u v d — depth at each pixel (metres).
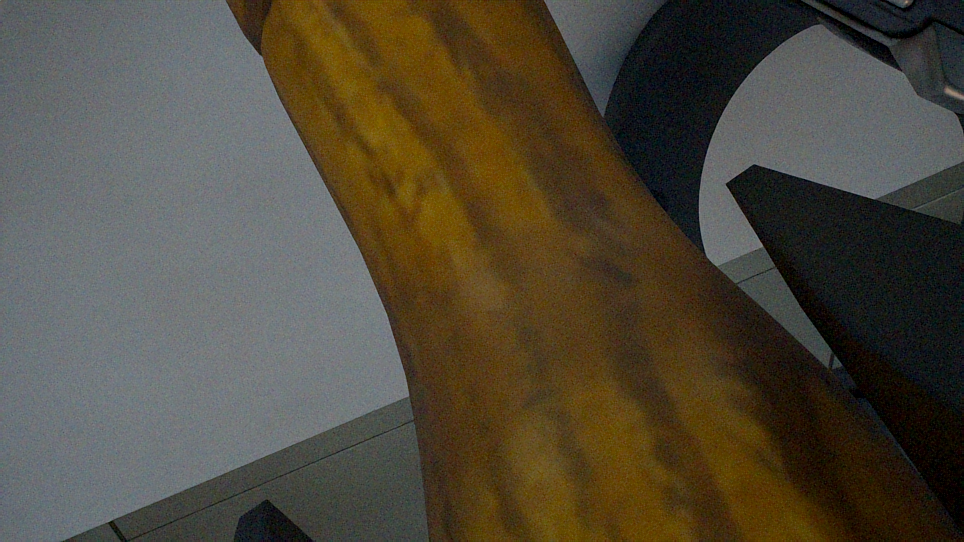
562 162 0.097
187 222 0.266
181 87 0.240
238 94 0.247
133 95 0.238
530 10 0.104
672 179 0.281
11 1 0.215
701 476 0.083
